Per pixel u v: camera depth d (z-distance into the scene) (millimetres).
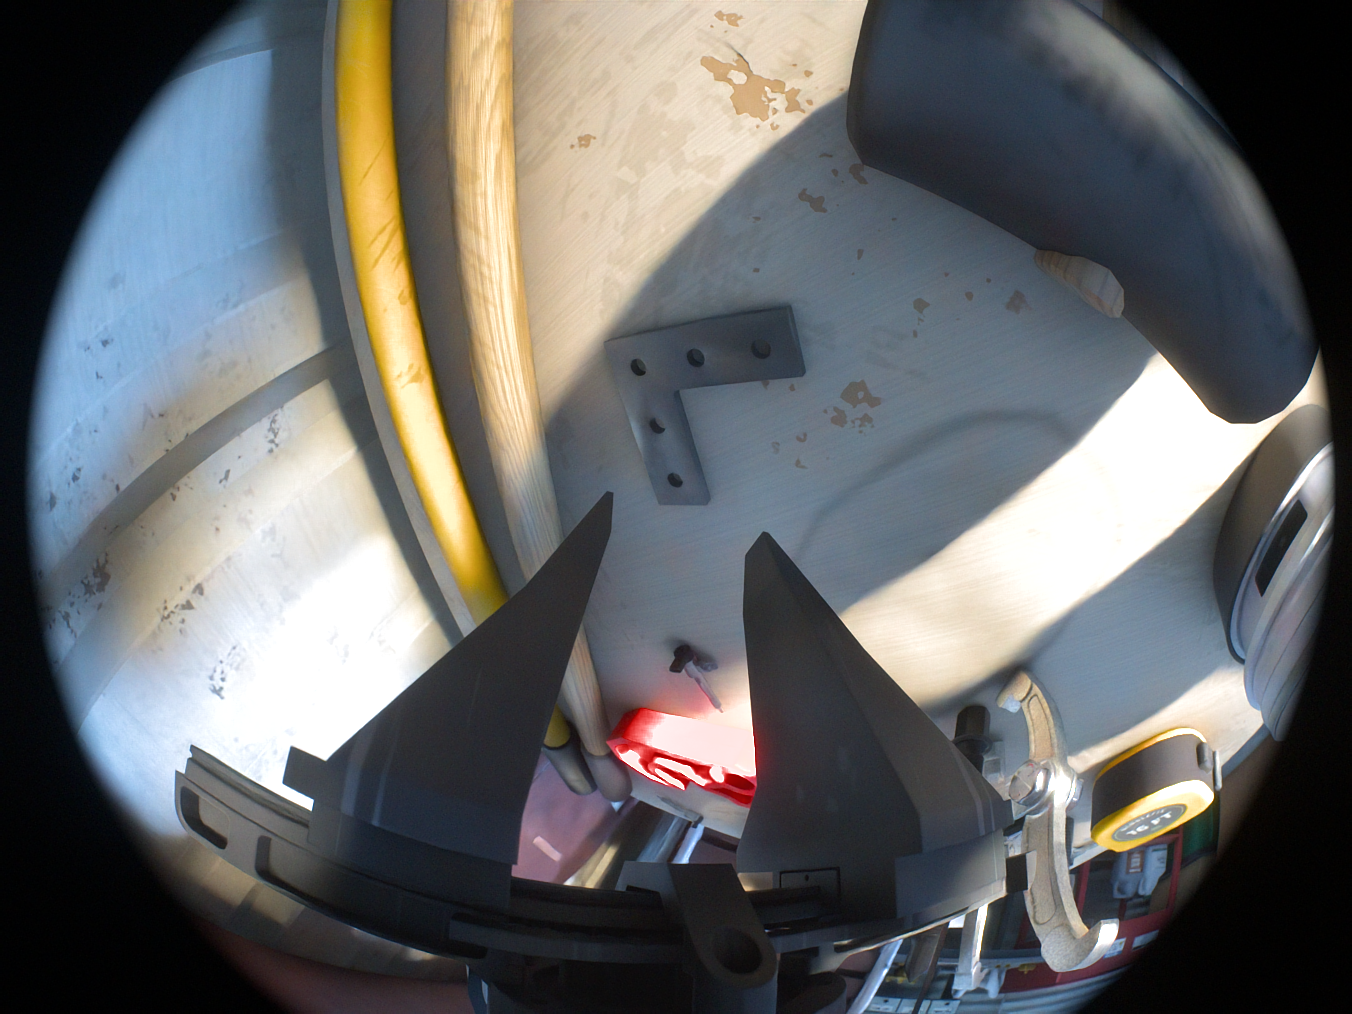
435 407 192
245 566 218
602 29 93
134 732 113
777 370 130
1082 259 52
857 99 52
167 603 160
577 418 178
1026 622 136
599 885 992
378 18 89
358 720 318
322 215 212
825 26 74
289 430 262
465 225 121
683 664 216
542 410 184
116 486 120
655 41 91
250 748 211
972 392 111
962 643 154
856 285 112
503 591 258
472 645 58
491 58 92
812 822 73
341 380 296
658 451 164
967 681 162
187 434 166
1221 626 88
